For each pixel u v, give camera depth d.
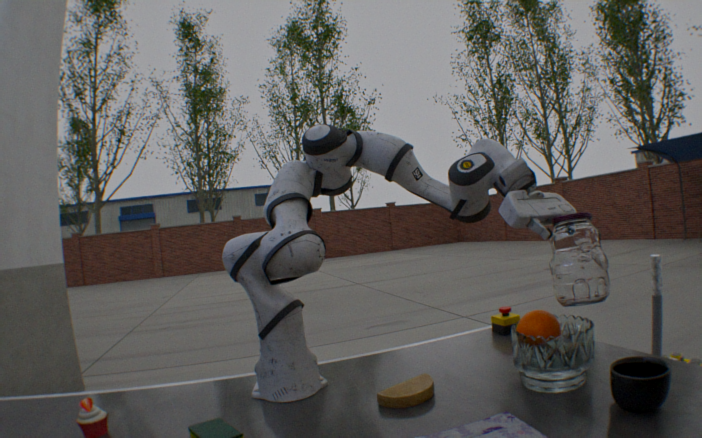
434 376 0.928
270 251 0.848
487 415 0.691
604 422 0.581
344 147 1.042
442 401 0.781
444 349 1.129
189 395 0.902
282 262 0.848
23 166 2.364
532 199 0.837
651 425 0.533
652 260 1.905
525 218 0.775
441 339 1.245
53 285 2.752
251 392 0.916
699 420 0.503
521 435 0.592
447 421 0.691
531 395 0.743
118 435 0.672
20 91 2.274
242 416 0.778
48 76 2.740
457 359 1.029
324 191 1.114
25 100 2.361
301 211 0.956
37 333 2.362
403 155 0.997
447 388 0.846
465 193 0.909
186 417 0.773
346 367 1.061
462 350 1.099
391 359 1.094
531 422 0.636
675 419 0.528
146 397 0.885
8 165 2.145
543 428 0.607
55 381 2.498
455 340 1.205
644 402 0.555
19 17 2.131
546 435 0.583
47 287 2.637
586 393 0.702
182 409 0.815
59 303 2.822
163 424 0.734
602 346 0.940
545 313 0.798
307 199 0.974
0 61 1.957
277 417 0.769
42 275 2.574
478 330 1.293
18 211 2.273
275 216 0.928
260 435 0.691
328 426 0.718
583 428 0.579
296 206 0.950
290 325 0.872
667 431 0.503
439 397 0.803
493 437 0.602
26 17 2.236
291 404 0.834
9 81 2.102
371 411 0.771
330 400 0.844
